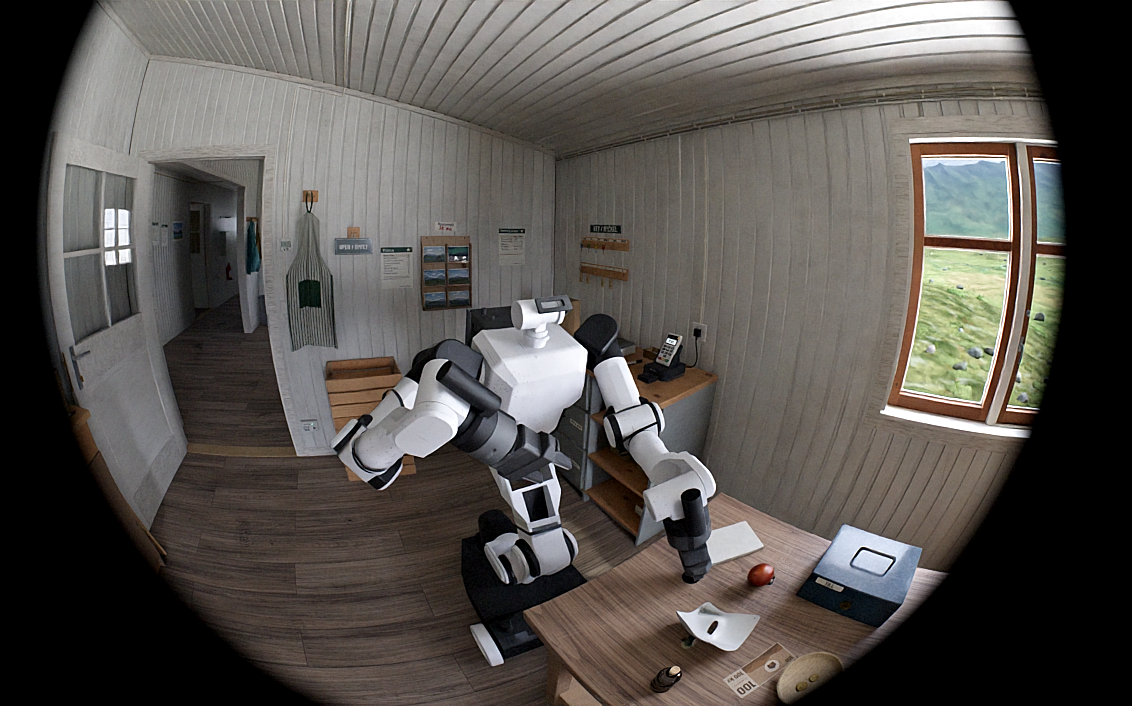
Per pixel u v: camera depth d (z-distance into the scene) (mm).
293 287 1703
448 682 478
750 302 1363
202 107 1317
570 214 2535
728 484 1338
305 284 1759
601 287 2245
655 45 1135
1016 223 370
